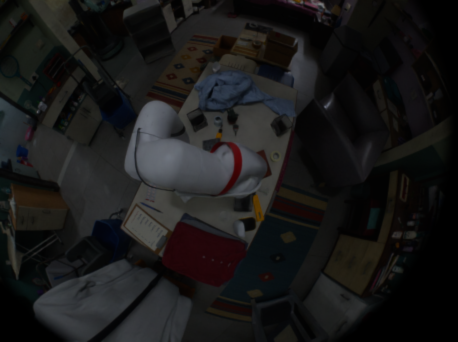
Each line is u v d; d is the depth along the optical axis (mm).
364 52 1214
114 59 2387
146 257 1115
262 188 638
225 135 764
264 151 669
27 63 722
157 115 280
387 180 639
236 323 648
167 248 502
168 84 1899
